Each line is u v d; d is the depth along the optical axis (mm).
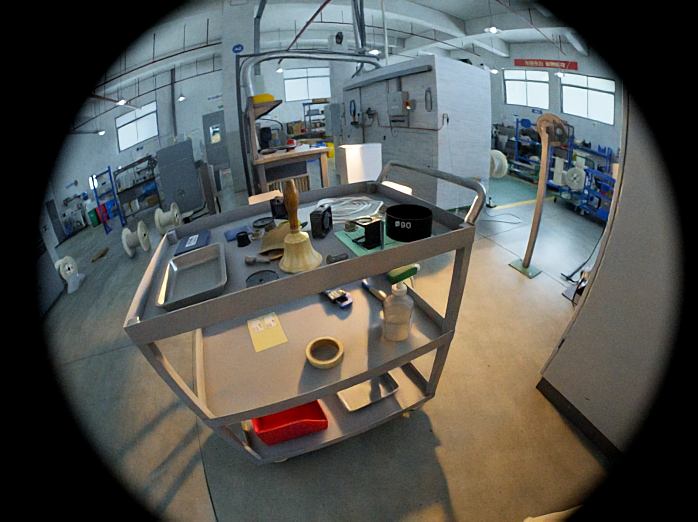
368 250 513
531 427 767
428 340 699
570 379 726
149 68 3607
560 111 4821
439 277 1763
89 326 1295
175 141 6446
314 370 631
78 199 5052
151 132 5948
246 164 2687
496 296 1544
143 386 957
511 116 6560
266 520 521
